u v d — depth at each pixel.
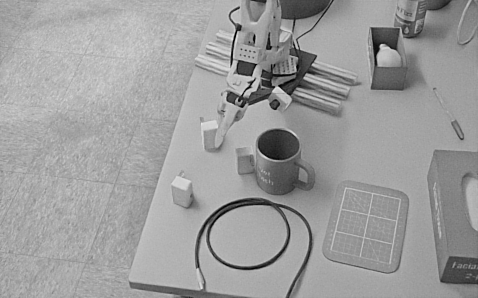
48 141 2.364
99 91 2.534
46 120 2.433
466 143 1.332
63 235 2.096
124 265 2.022
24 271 2.010
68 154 2.322
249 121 1.377
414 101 1.413
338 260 1.150
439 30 1.571
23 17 2.842
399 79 1.414
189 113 1.393
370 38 1.461
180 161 1.305
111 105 2.483
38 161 2.302
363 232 1.188
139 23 2.810
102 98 2.508
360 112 1.392
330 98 1.421
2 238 2.090
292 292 1.112
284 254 1.161
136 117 2.440
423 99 1.417
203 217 1.215
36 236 2.094
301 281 1.126
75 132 2.392
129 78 2.582
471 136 1.345
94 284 1.979
